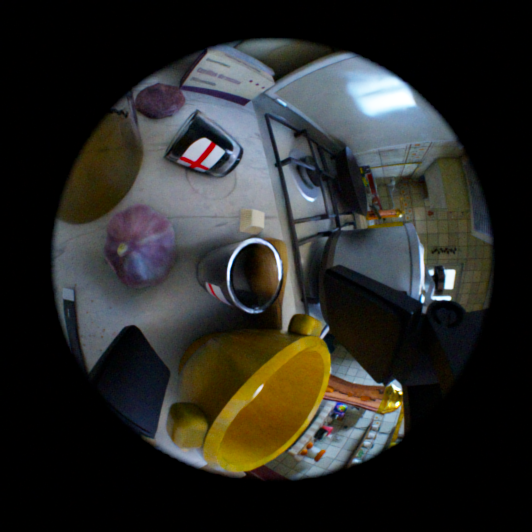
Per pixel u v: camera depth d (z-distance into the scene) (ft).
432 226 3.790
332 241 0.960
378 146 1.390
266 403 0.439
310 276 1.080
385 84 0.375
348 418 3.469
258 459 0.189
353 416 3.474
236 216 0.568
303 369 0.458
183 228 0.422
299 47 0.267
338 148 1.528
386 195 4.718
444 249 3.604
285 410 0.404
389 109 0.631
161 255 0.272
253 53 0.304
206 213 0.479
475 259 2.562
